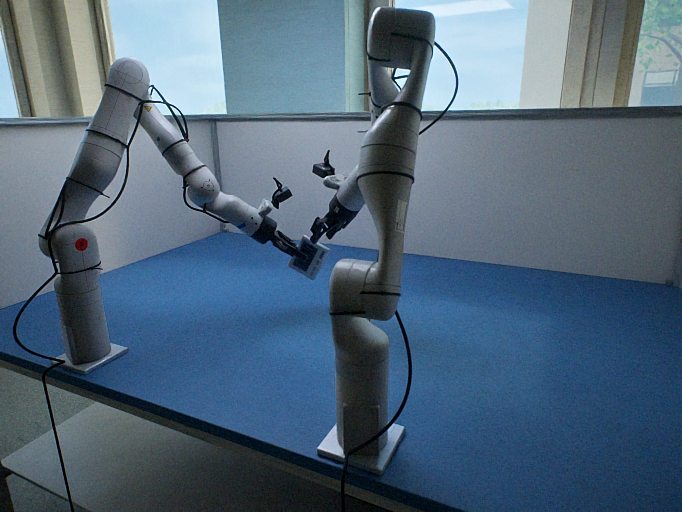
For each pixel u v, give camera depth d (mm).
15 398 2218
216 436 920
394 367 1083
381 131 726
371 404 766
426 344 1186
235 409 941
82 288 1061
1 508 1487
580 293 1493
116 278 1705
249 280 1660
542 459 794
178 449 1527
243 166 2191
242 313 1388
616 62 1591
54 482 1403
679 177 1464
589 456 800
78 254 1040
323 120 1947
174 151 1170
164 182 1980
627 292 1494
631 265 1587
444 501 713
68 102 2965
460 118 1704
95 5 2903
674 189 1478
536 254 1713
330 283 731
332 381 1031
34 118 1461
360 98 2170
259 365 1102
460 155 1739
